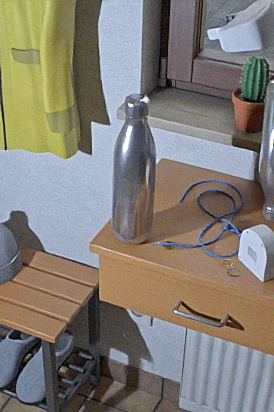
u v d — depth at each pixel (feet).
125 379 7.166
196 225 4.870
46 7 4.738
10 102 5.493
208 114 5.253
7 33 5.152
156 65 5.526
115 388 7.173
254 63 4.803
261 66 4.801
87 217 6.253
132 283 4.763
